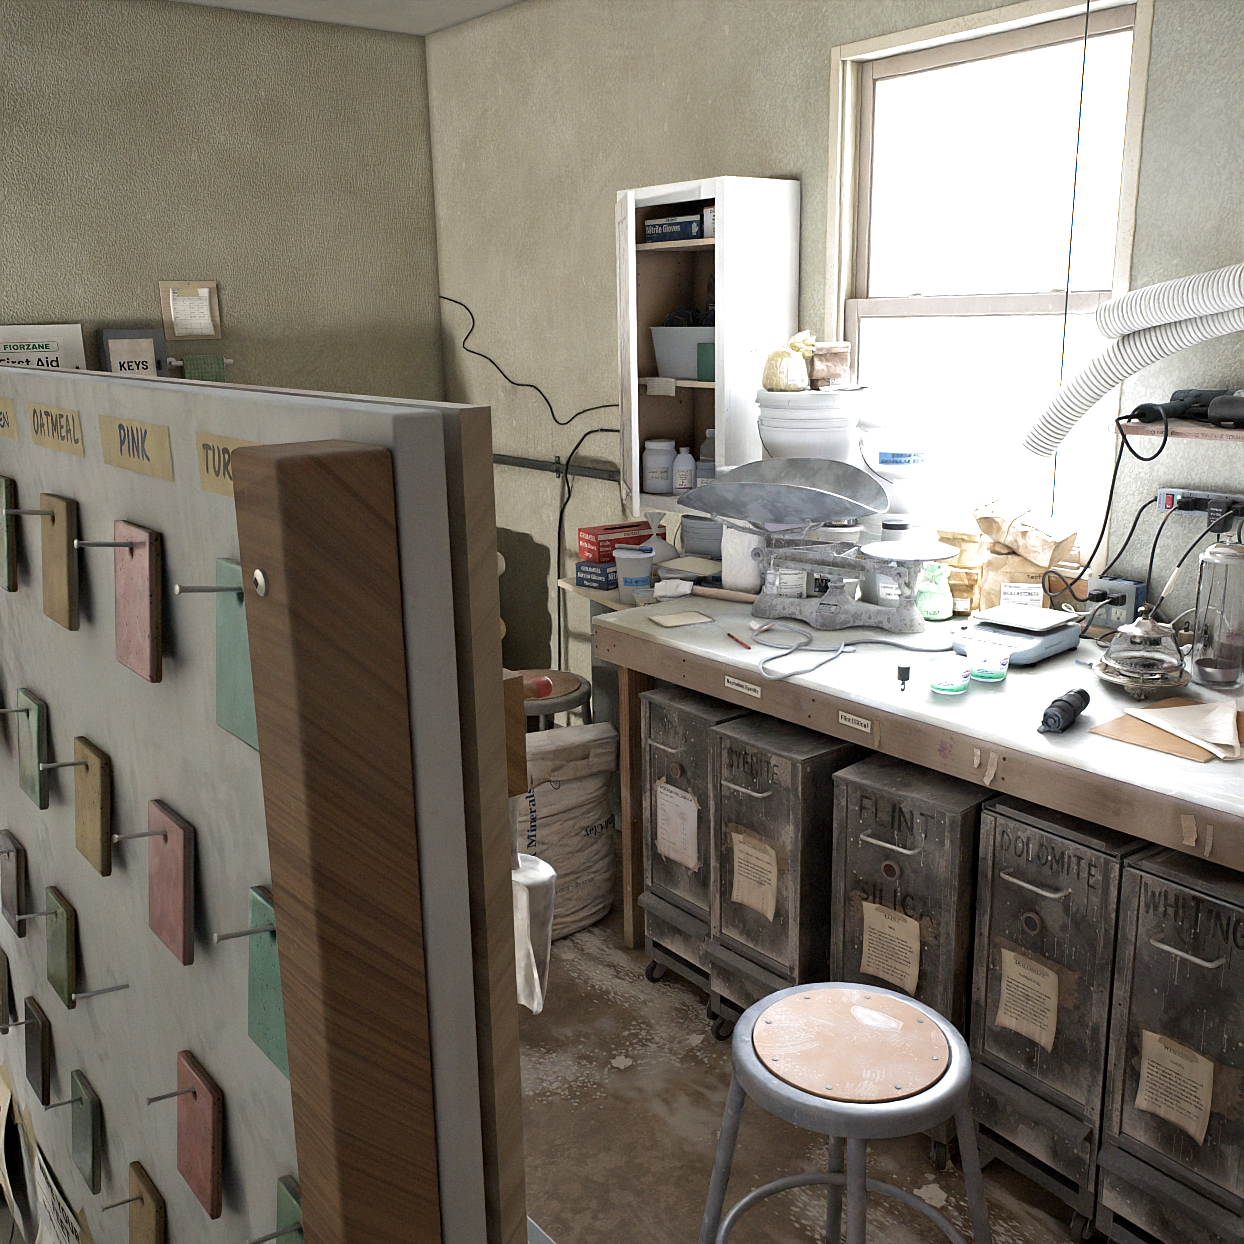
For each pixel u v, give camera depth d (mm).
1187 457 2712
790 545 3130
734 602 3265
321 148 4588
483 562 406
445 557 397
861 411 3253
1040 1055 2280
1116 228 2831
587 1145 2564
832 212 3357
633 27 3852
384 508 381
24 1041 1070
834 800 2475
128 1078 794
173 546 555
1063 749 2150
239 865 558
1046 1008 2250
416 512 387
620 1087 2751
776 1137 2577
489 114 4523
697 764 2884
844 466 3084
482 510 403
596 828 3385
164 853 618
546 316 4459
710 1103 2690
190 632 557
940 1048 1846
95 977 820
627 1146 2559
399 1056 423
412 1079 428
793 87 3396
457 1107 441
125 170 4184
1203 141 2578
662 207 3695
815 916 2669
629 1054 2871
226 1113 638
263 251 4521
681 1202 2398
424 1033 428
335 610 377
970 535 3086
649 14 3787
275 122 4467
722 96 3607
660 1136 2587
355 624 382
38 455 709
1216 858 1952
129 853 702
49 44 3981
